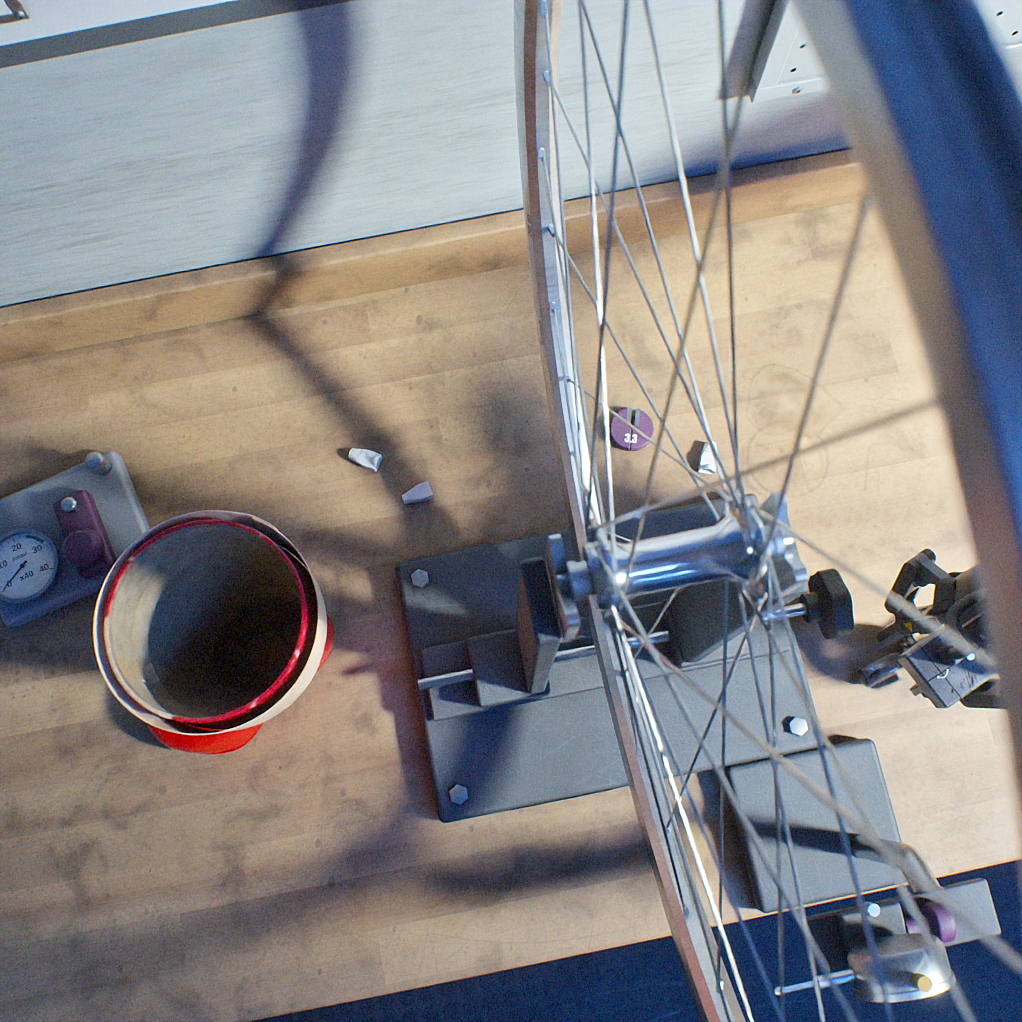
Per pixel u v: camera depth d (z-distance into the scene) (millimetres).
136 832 830
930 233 160
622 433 896
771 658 455
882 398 909
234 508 896
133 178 746
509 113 759
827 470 893
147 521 895
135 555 651
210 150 733
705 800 827
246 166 759
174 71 648
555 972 1630
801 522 882
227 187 780
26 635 872
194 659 769
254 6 609
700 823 420
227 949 807
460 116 751
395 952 804
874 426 209
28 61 614
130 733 850
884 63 177
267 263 876
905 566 762
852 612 796
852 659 853
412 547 884
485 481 897
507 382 920
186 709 688
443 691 819
